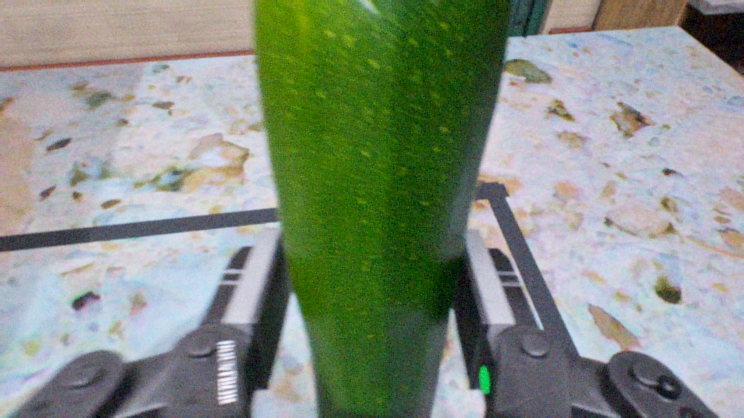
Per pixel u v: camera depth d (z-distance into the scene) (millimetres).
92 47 1214
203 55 1273
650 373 74
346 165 75
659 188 552
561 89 696
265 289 94
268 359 96
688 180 563
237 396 70
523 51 774
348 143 73
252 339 88
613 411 75
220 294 98
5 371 386
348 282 90
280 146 81
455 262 101
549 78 717
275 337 103
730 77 729
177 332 413
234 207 519
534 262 473
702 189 553
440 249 91
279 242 109
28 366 390
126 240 484
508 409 70
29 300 433
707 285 458
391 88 67
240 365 78
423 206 82
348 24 64
